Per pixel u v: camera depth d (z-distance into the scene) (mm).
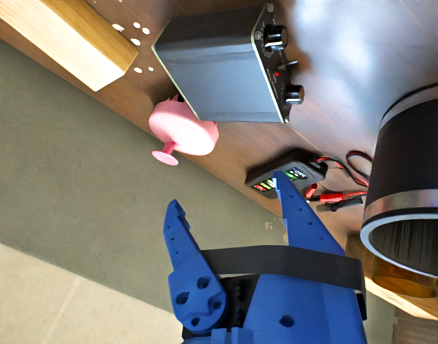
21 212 394
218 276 149
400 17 219
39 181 411
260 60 239
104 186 453
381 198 238
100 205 445
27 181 404
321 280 114
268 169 434
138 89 406
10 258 381
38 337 381
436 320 590
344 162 385
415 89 264
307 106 325
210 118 327
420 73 250
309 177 403
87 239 428
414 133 241
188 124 356
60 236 412
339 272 116
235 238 552
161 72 360
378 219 231
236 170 504
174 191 508
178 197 510
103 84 357
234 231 553
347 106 306
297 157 387
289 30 258
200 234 518
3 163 394
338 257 119
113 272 437
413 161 228
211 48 245
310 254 121
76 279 414
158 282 467
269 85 258
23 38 398
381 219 229
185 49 256
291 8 241
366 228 250
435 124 232
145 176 488
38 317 385
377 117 305
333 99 305
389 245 290
